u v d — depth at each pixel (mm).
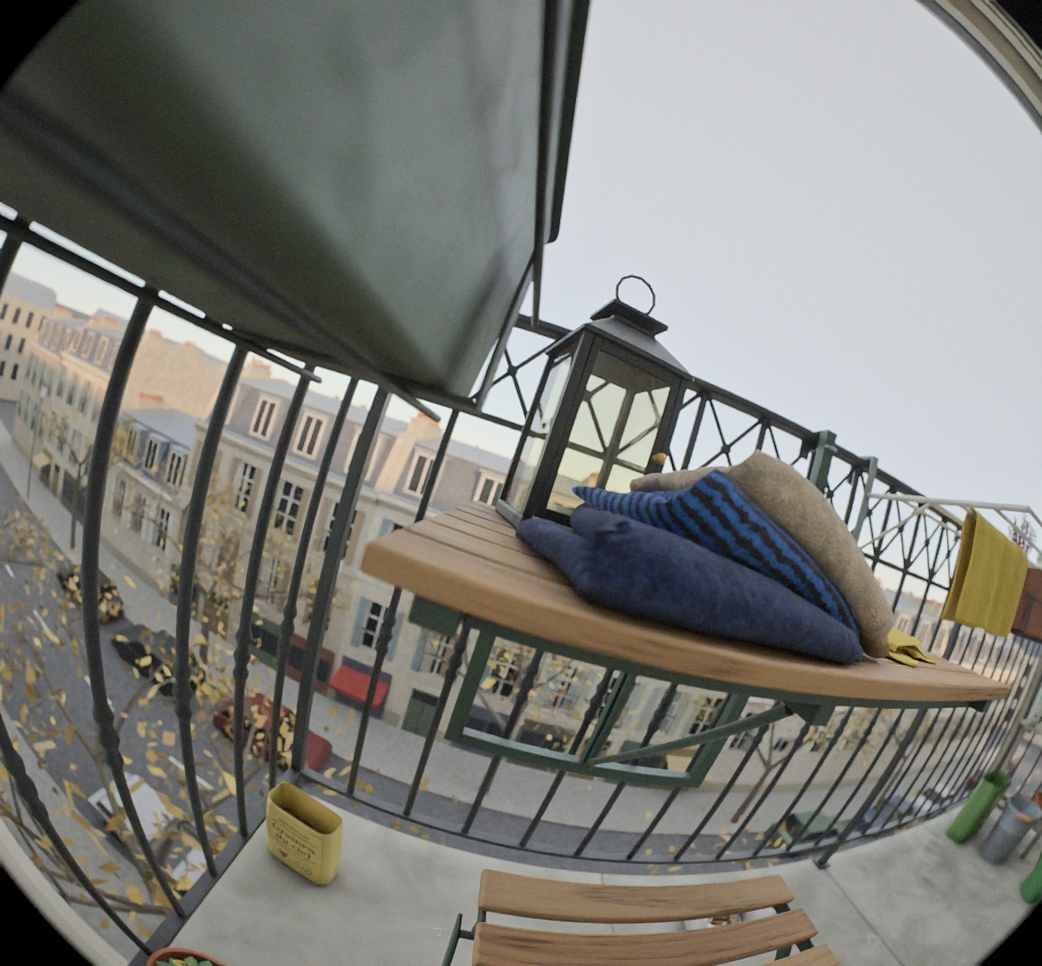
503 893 215
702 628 170
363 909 371
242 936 193
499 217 152
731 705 551
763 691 185
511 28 67
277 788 441
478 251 150
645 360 373
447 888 488
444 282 134
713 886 239
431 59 55
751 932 165
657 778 539
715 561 178
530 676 577
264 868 360
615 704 527
